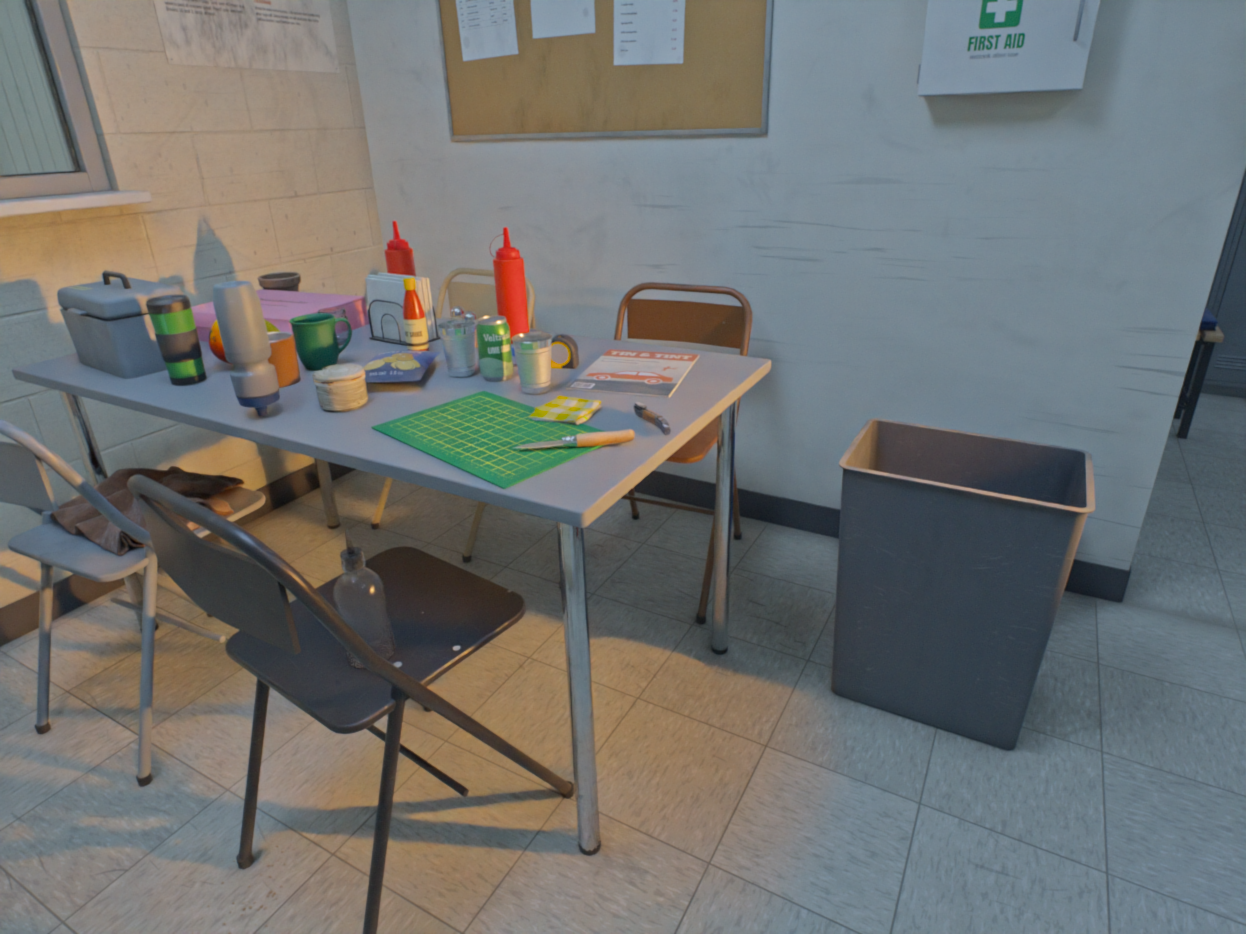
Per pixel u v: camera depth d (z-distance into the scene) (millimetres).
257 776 1303
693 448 1860
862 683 1637
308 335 1537
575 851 1343
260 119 2304
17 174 1835
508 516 2505
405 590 1318
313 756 1563
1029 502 1300
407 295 1623
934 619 1489
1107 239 1707
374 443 1205
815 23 1838
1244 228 3127
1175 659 1771
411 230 2722
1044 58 1573
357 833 1389
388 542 2367
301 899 1272
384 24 2456
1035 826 1366
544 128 2297
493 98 2347
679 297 2290
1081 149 1670
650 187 2206
